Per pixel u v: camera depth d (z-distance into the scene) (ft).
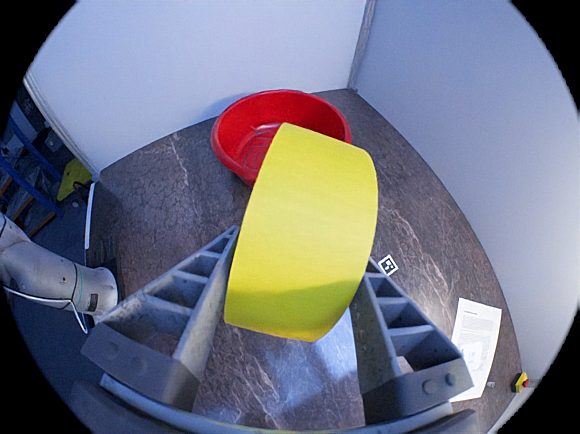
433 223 1.817
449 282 1.521
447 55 1.239
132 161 2.024
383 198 1.920
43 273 0.503
